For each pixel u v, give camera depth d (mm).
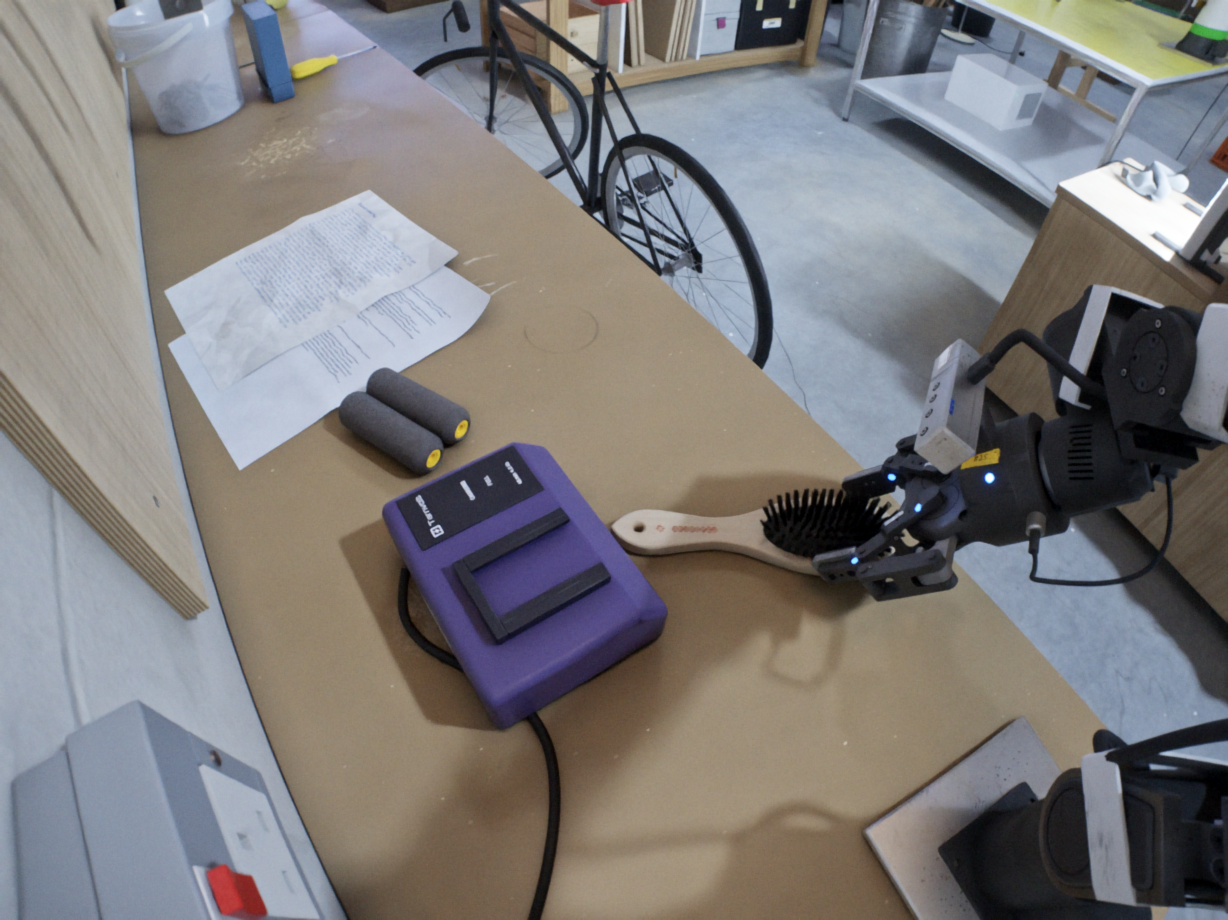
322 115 914
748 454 546
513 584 401
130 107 994
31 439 219
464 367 590
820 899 349
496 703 360
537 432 549
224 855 149
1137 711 1300
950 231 2436
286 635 432
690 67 3087
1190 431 257
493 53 1746
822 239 2315
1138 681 1345
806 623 458
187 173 816
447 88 3020
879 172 2683
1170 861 196
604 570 397
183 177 809
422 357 593
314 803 367
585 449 541
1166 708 1301
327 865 345
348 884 340
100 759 138
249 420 543
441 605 390
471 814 372
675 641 447
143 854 126
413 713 407
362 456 526
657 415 566
